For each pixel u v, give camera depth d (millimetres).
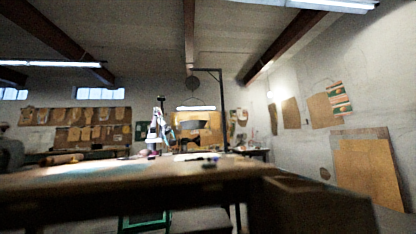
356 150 2158
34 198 532
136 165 824
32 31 2005
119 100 4078
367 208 611
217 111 4414
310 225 562
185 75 4282
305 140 3167
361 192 2041
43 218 523
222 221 862
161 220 1359
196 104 4374
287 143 3754
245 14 2260
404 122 1702
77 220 534
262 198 635
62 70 3657
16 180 596
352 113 2243
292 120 3541
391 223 1477
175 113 4201
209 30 2557
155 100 4224
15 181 579
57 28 2335
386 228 1406
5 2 1711
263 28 2570
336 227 575
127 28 2419
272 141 4435
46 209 529
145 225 1292
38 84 3871
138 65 3599
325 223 572
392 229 1387
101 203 557
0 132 3509
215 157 814
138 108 4103
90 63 2748
